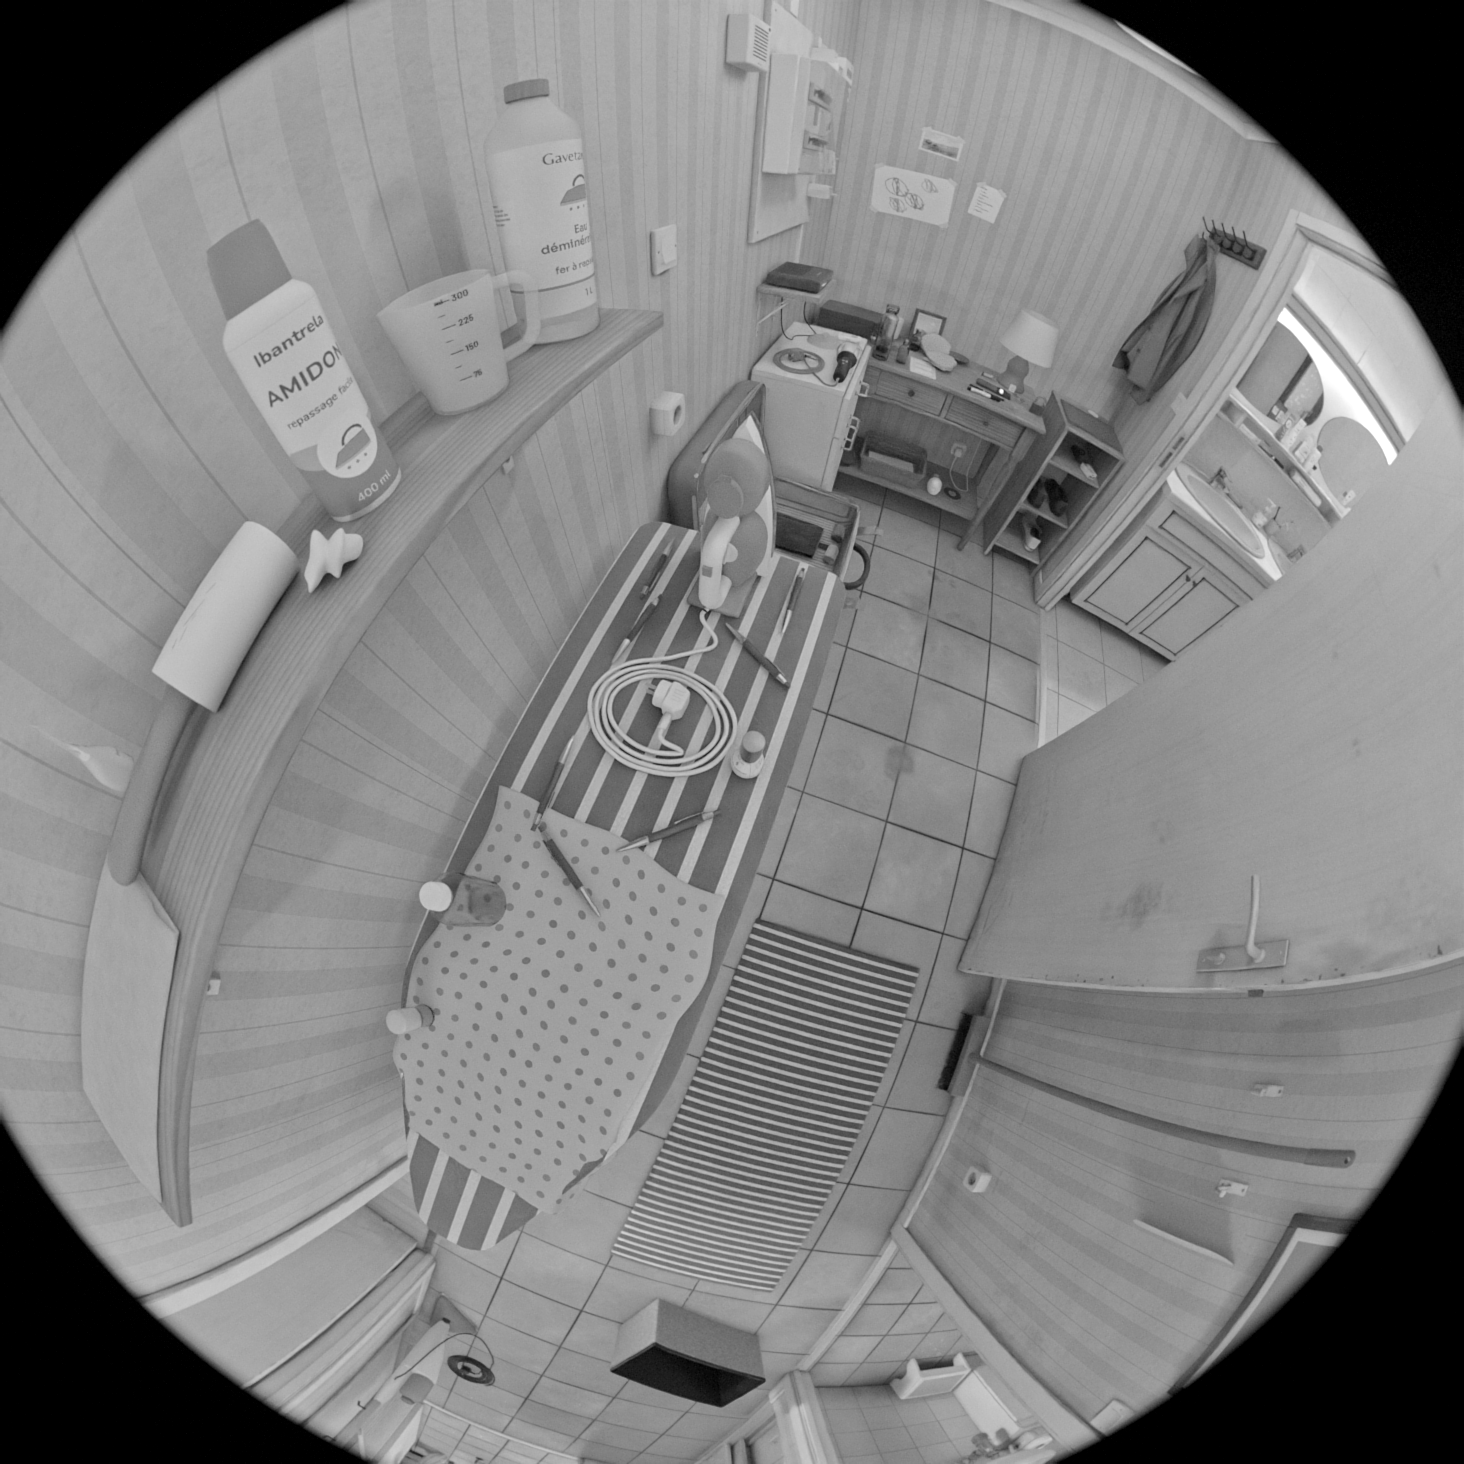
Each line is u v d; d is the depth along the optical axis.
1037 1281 0.367
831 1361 0.617
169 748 0.142
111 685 0.132
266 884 0.298
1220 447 1.064
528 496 0.519
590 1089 0.449
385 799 0.454
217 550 0.189
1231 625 0.654
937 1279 0.593
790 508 1.387
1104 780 1.012
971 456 1.874
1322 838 0.300
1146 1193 0.333
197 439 0.138
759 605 0.714
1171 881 0.629
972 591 1.874
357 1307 0.360
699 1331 0.678
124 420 0.081
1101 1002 0.780
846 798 1.503
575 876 0.541
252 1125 0.240
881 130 0.687
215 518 0.178
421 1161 0.381
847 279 1.344
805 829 1.461
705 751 0.615
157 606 0.155
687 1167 1.027
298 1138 0.313
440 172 0.156
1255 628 0.569
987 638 1.778
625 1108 0.441
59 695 0.092
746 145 0.446
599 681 0.649
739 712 0.644
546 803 0.576
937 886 1.392
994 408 1.282
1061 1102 0.715
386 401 0.270
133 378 0.072
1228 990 0.380
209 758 0.165
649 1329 0.644
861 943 1.324
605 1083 0.454
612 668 0.658
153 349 0.073
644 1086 0.456
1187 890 0.575
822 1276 0.840
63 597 0.082
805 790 1.510
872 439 1.916
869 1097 1.120
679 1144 1.058
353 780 0.397
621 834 0.575
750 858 0.569
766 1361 0.636
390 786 0.458
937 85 0.418
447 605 0.460
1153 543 1.295
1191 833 0.625
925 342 1.364
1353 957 0.164
